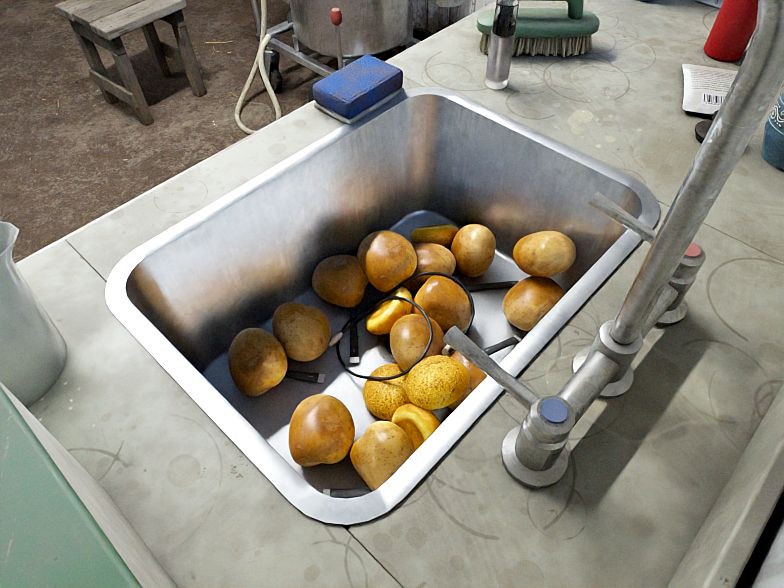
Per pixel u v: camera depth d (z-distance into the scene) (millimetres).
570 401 425
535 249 710
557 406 387
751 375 492
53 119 2306
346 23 1897
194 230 612
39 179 2064
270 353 671
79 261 583
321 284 767
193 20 2850
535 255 709
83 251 592
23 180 2061
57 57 2624
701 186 318
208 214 623
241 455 449
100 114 2327
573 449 450
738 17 779
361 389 716
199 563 398
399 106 763
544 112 749
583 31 809
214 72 2531
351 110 715
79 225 1909
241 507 423
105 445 455
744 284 558
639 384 487
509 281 821
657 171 670
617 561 398
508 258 855
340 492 627
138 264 579
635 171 670
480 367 411
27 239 1869
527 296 731
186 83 2474
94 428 464
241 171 674
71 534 212
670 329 524
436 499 426
